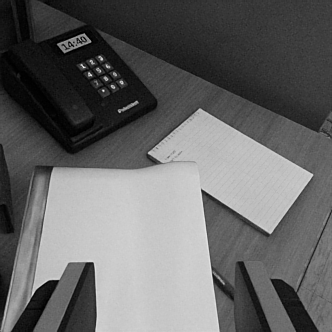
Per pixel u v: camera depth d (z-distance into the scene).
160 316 0.303
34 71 0.663
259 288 0.106
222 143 0.729
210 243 0.608
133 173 0.393
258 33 0.780
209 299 0.309
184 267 0.324
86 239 0.340
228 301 0.555
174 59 0.918
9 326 0.291
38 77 0.660
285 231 0.637
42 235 0.337
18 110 0.731
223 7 0.784
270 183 0.684
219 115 0.786
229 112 0.795
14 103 0.740
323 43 0.730
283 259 0.606
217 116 0.784
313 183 0.706
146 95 0.760
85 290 0.111
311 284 1.421
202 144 0.721
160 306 0.307
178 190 0.371
